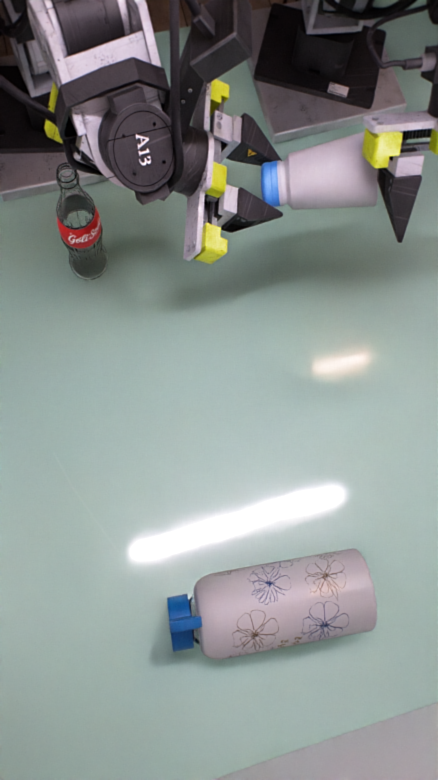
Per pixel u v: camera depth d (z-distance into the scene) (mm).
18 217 835
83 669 664
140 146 462
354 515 726
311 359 787
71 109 474
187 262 824
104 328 789
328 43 847
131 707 654
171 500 723
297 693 665
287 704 661
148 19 469
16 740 641
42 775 632
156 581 694
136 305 801
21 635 672
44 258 817
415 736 565
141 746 643
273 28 921
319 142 894
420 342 800
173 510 719
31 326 786
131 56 478
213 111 603
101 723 648
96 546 703
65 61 463
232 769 640
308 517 723
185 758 642
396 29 965
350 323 805
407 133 531
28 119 852
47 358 773
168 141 468
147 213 846
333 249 839
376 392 776
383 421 765
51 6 470
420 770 472
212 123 575
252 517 721
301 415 763
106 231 834
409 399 775
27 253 818
